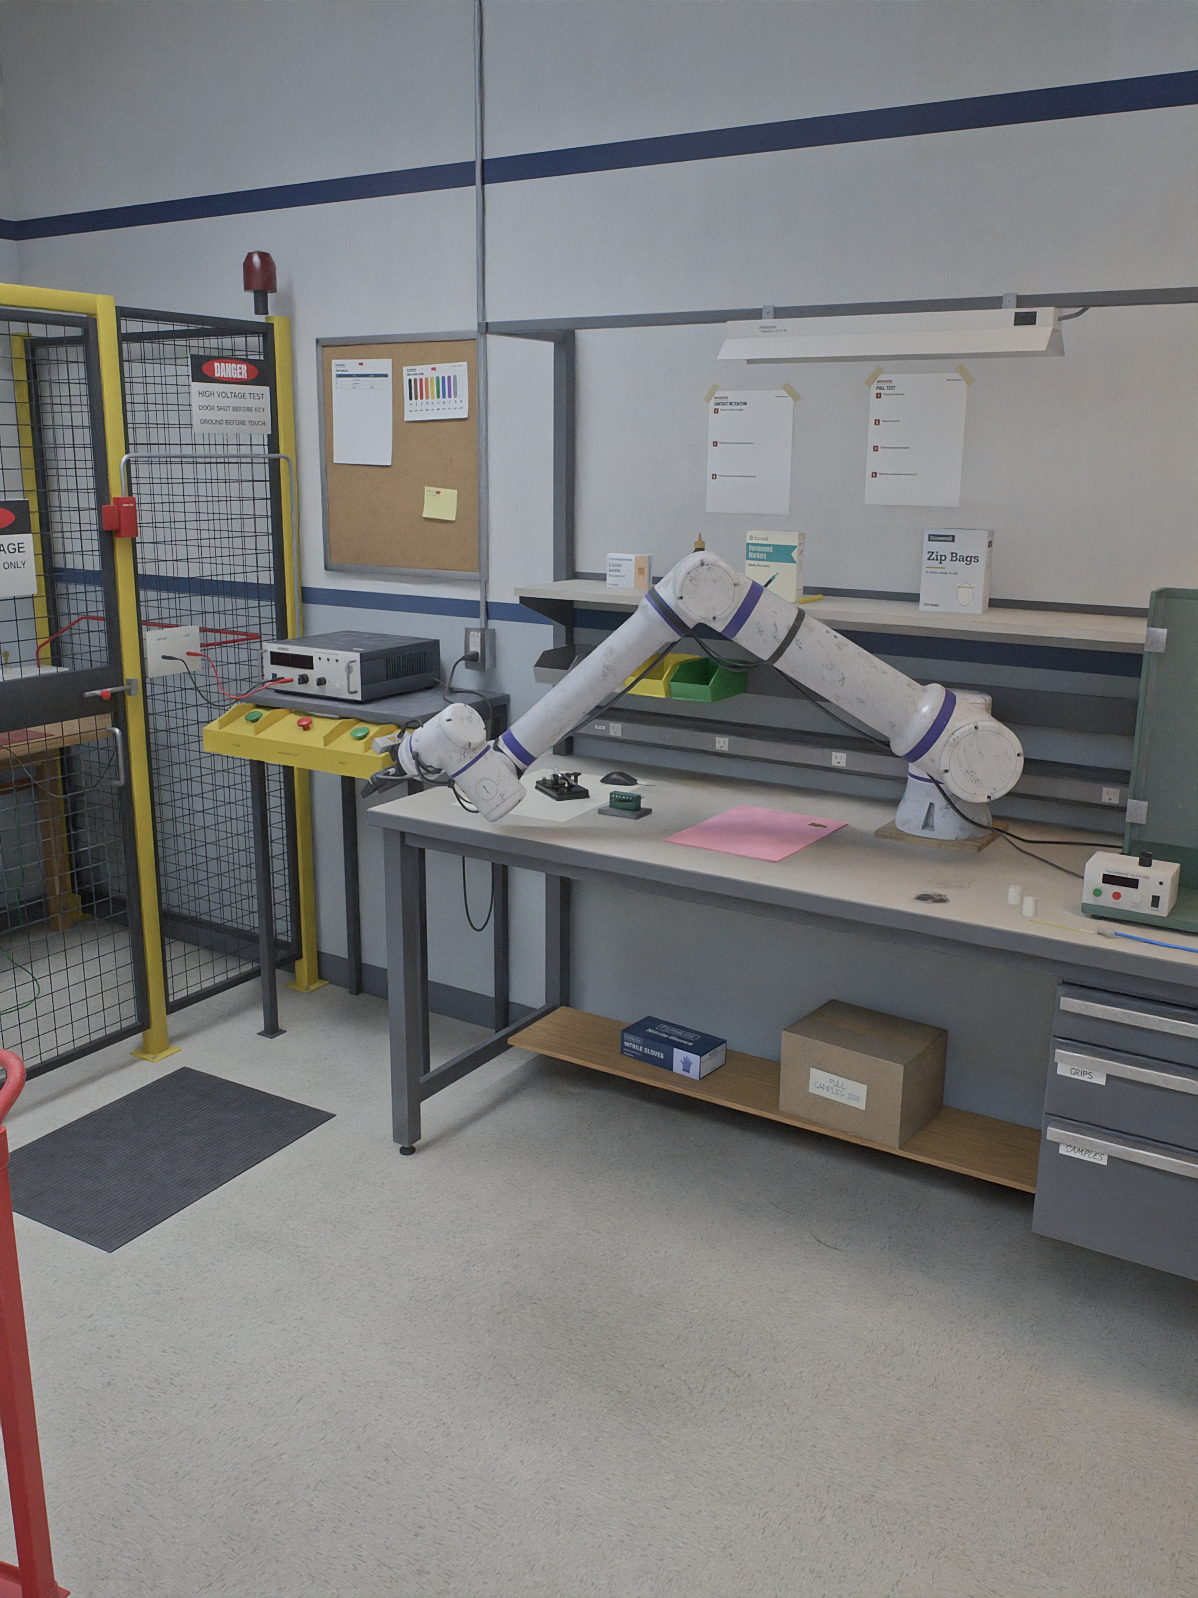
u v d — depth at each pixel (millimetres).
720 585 2500
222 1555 2066
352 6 3514
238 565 4069
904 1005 3255
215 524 4161
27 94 4221
